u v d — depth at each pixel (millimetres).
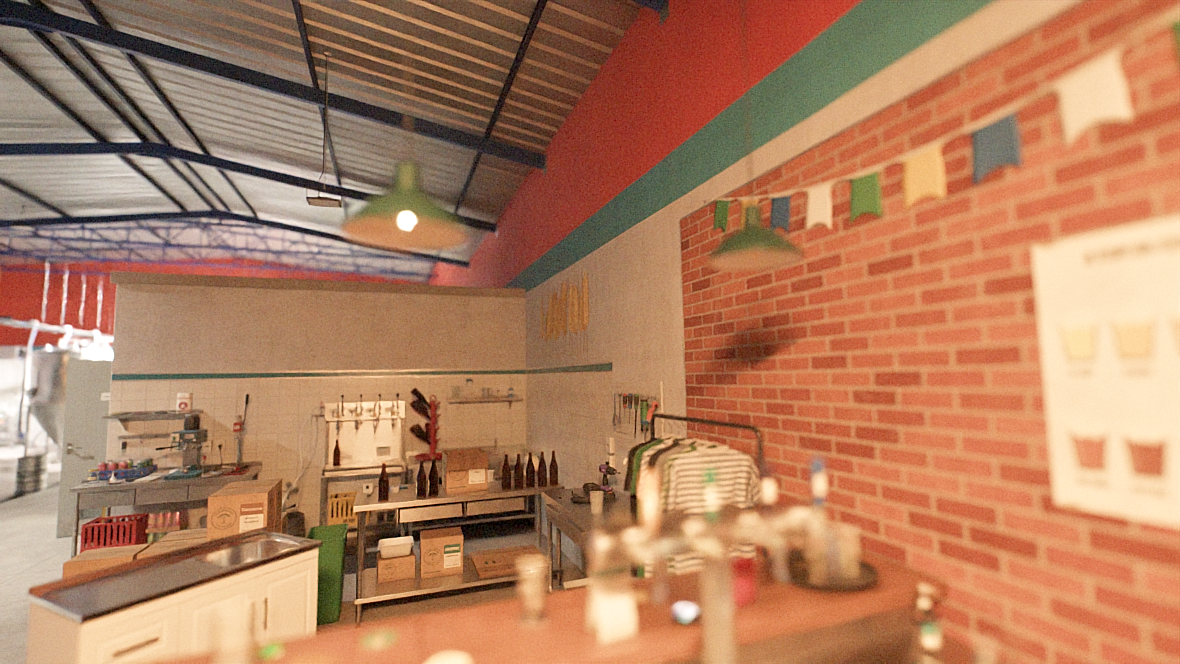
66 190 8494
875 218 1982
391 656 1298
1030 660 1487
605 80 4498
